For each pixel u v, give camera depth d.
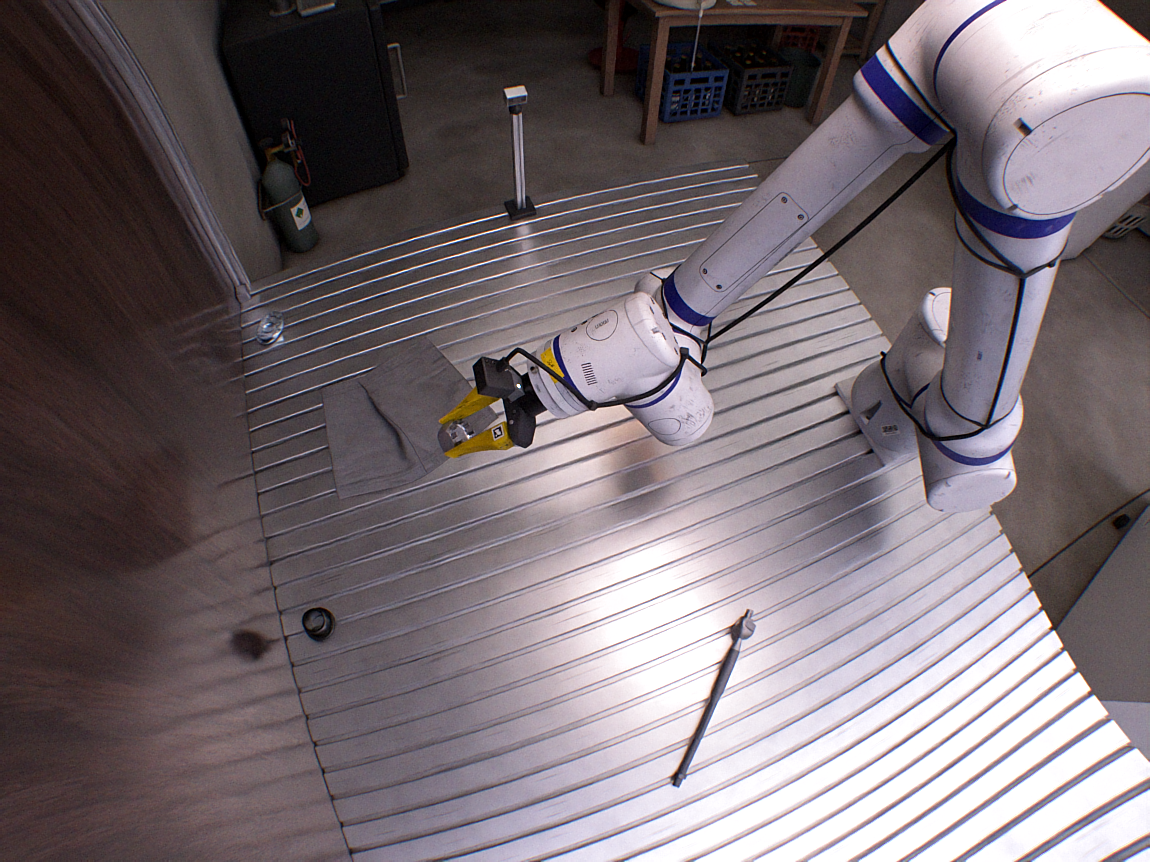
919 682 0.877
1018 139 0.332
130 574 0.504
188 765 0.469
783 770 0.819
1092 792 0.777
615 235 1.331
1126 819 0.762
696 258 0.774
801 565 0.994
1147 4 2.107
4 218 0.436
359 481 1.034
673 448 1.082
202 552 0.705
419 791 0.797
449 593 0.949
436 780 0.807
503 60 3.190
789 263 1.312
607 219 1.367
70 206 0.540
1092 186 0.350
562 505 1.026
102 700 0.390
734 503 1.034
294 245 2.341
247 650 0.734
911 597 0.951
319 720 0.839
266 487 1.024
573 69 3.139
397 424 1.059
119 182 0.674
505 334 1.192
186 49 1.397
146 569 0.541
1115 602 1.478
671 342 0.728
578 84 3.049
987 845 0.741
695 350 0.837
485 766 0.822
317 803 0.723
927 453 0.833
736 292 0.771
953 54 0.391
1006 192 0.372
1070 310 2.422
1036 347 2.284
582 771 0.822
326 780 0.793
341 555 0.972
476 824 0.777
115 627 0.445
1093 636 1.414
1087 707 0.839
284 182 2.062
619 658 0.907
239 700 0.644
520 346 1.179
